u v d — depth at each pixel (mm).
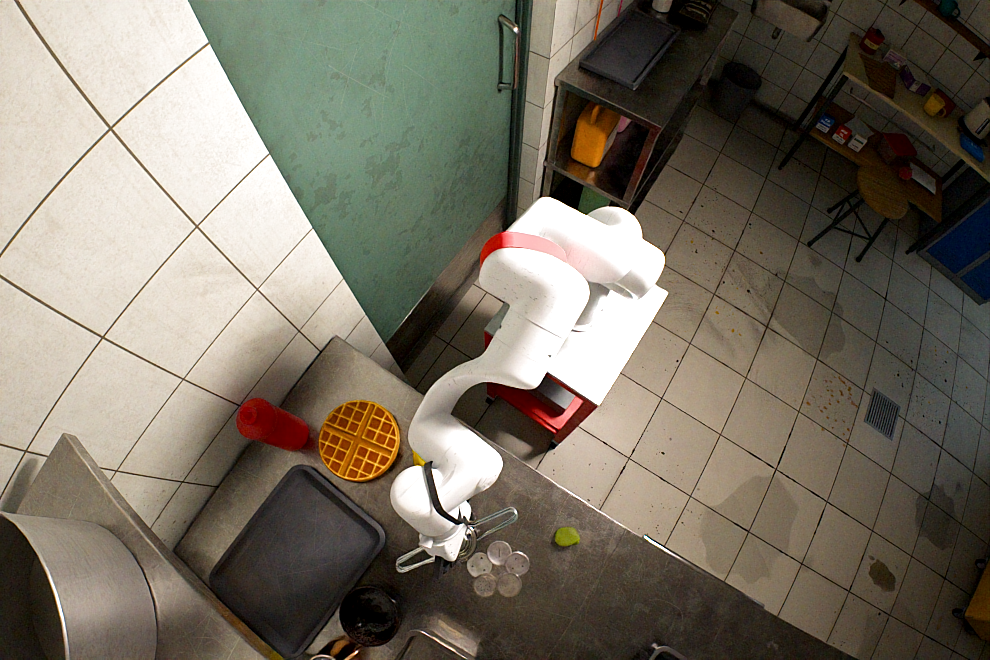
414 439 631
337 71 777
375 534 910
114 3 317
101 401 562
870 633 1516
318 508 932
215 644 380
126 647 326
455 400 673
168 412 709
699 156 2425
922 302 2113
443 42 989
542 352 577
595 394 1122
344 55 767
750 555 1679
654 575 889
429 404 633
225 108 518
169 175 499
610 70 1399
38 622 360
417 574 890
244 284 732
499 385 1716
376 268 1329
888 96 1658
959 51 1497
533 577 890
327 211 991
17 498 464
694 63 1437
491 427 1878
